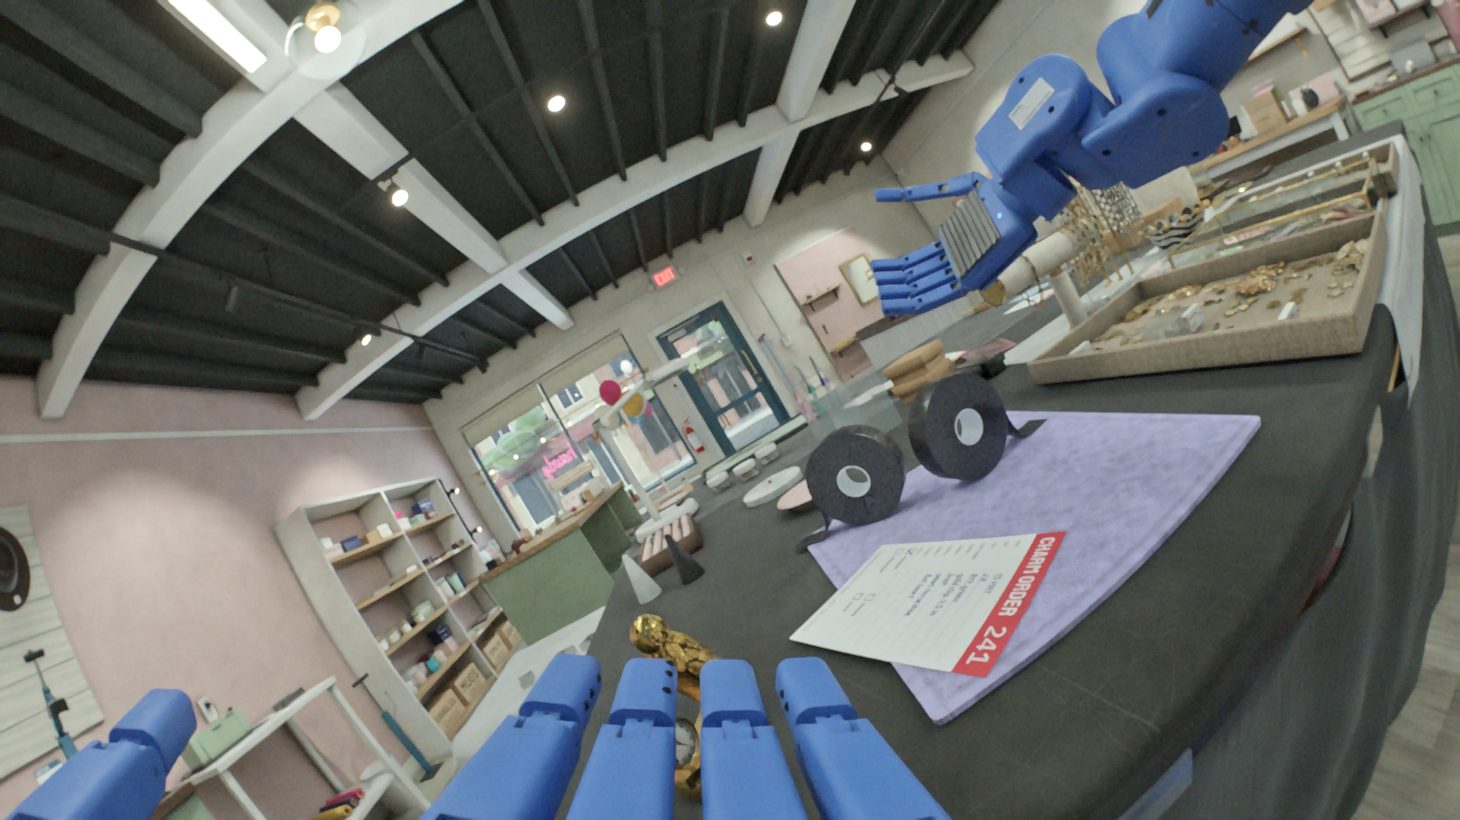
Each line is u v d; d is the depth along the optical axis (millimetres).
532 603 2293
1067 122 258
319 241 1978
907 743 171
